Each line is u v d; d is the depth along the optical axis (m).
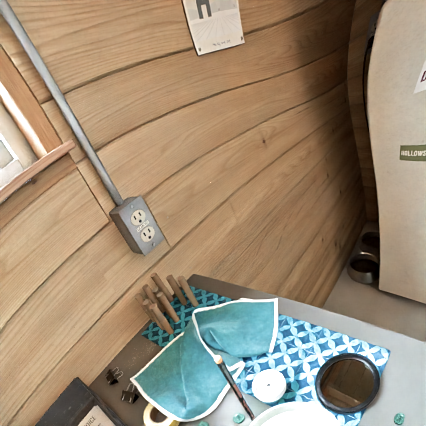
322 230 1.202
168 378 0.515
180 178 0.608
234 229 0.782
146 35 0.419
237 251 0.816
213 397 0.448
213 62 0.547
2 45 0.301
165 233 0.626
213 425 0.421
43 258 0.451
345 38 0.982
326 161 1.099
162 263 0.644
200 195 0.664
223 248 0.772
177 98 0.524
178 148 0.578
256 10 0.588
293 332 0.480
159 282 0.631
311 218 1.097
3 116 0.351
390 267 1.140
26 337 0.461
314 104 0.930
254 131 0.728
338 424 0.260
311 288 1.256
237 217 0.778
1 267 0.395
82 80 0.374
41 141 0.371
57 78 0.348
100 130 0.441
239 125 0.681
